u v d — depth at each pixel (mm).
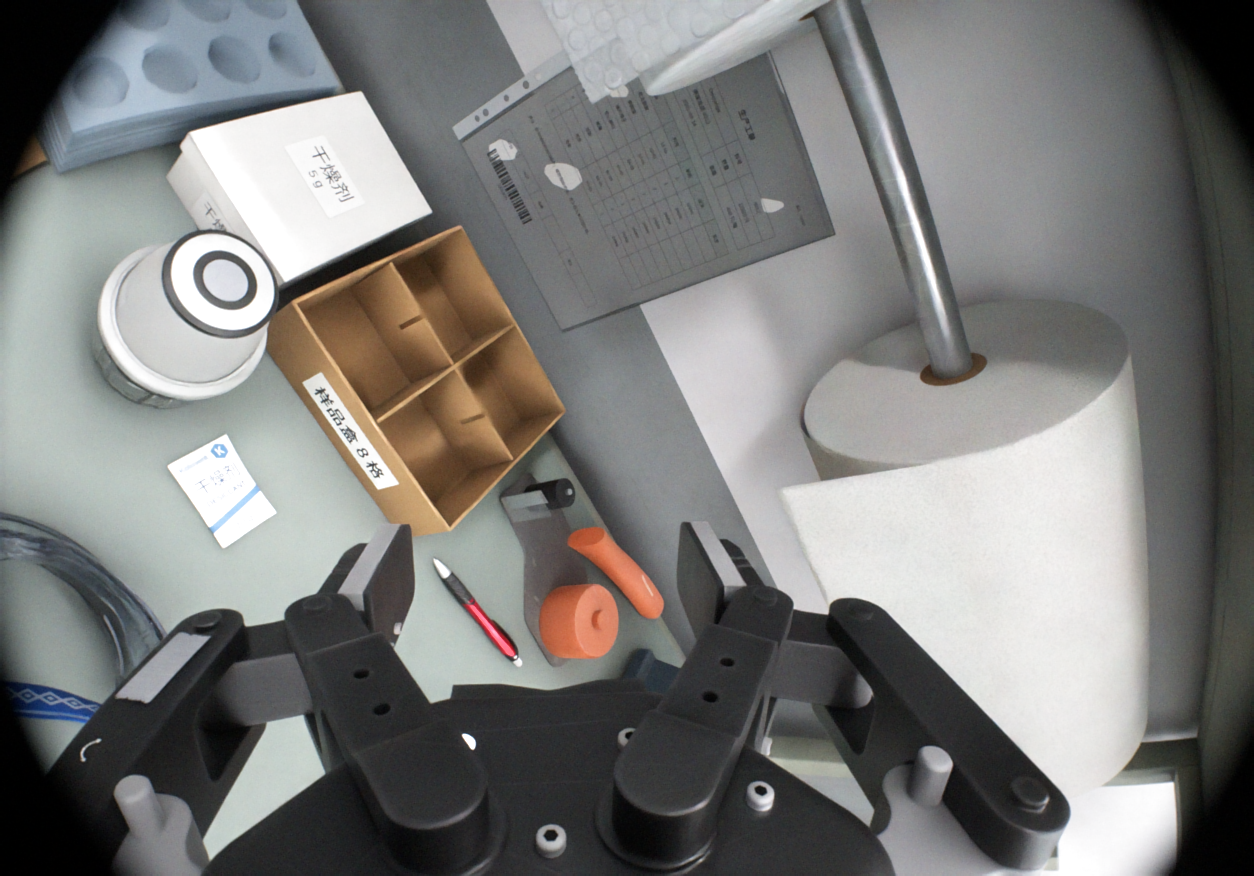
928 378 375
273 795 368
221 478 379
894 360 417
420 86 547
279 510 415
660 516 753
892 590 363
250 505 393
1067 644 342
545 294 629
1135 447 312
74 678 289
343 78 572
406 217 484
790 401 589
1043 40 354
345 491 460
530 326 662
